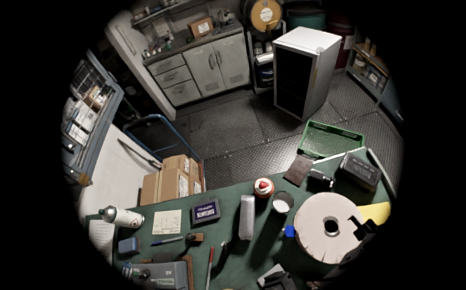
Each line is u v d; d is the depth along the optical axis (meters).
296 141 1.694
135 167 1.255
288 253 0.453
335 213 0.419
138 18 1.578
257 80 2.454
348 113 1.736
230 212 0.568
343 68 2.102
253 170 1.619
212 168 1.743
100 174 0.898
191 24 1.650
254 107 2.135
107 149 1.009
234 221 0.547
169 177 1.106
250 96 2.283
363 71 1.850
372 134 1.516
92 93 0.704
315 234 0.402
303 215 0.437
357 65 1.837
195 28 1.670
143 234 0.585
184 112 2.425
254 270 0.446
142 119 1.046
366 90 1.865
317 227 0.411
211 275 0.461
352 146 1.498
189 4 1.760
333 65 1.425
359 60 1.766
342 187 0.522
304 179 0.573
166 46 1.718
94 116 0.705
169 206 0.633
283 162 1.593
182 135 2.147
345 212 0.412
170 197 1.015
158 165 1.609
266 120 1.957
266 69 2.014
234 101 2.301
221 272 0.461
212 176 1.687
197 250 0.515
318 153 1.464
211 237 0.532
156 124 2.413
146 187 1.101
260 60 1.913
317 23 1.585
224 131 2.014
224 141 1.921
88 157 0.553
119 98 0.824
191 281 0.449
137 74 1.679
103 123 0.674
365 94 1.832
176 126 2.282
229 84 2.237
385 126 1.521
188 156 1.917
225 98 2.388
